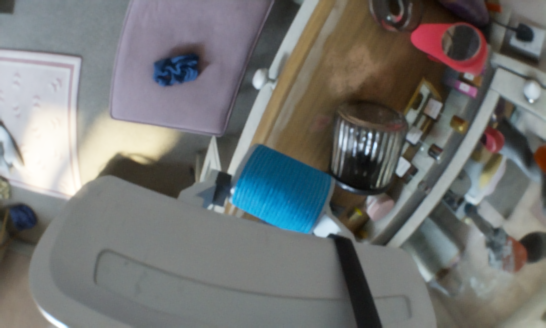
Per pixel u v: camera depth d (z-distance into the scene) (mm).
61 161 721
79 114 669
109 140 816
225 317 57
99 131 767
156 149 954
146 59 369
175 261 65
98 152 817
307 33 214
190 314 53
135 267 56
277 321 63
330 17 202
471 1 153
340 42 225
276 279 76
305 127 284
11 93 379
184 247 71
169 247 68
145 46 352
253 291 68
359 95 282
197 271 66
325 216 141
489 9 214
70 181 802
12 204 613
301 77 240
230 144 625
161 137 931
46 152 646
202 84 459
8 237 577
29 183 647
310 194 127
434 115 297
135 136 870
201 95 474
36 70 424
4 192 536
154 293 53
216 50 427
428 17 229
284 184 127
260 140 275
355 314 62
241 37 426
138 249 61
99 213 61
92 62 579
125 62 351
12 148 477
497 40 266
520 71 202
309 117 277
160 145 952
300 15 282
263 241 90
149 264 58
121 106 406
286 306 69
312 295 75
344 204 424
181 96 453
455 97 336
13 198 606
